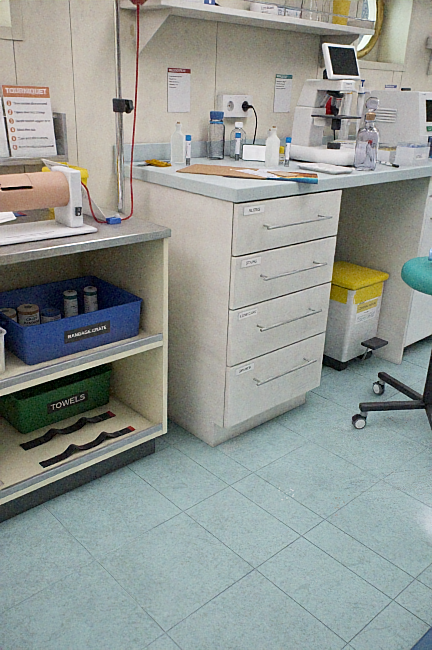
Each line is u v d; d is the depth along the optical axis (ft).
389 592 5.005
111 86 6.632
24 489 5.491
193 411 6.975
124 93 6.766
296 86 8.605
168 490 6.109
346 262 9.236
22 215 5.911
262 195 5.844
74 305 6.320
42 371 5.240
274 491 6.166
